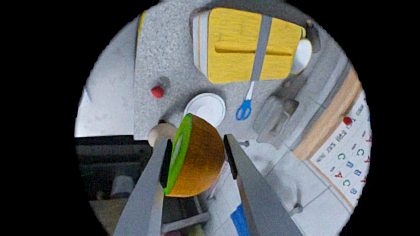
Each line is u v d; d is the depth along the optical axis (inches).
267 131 17.48
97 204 30.68
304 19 11.38
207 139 2.84
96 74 10.71
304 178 18.68
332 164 15.13
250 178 2.46
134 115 10.90
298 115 18.98
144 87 9.87
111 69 11.28
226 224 35.56
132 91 13.65
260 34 7.40
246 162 2.78
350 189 13.09
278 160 22.54
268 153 24.32
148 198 2.06
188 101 12.40
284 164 21.56
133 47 11.08
